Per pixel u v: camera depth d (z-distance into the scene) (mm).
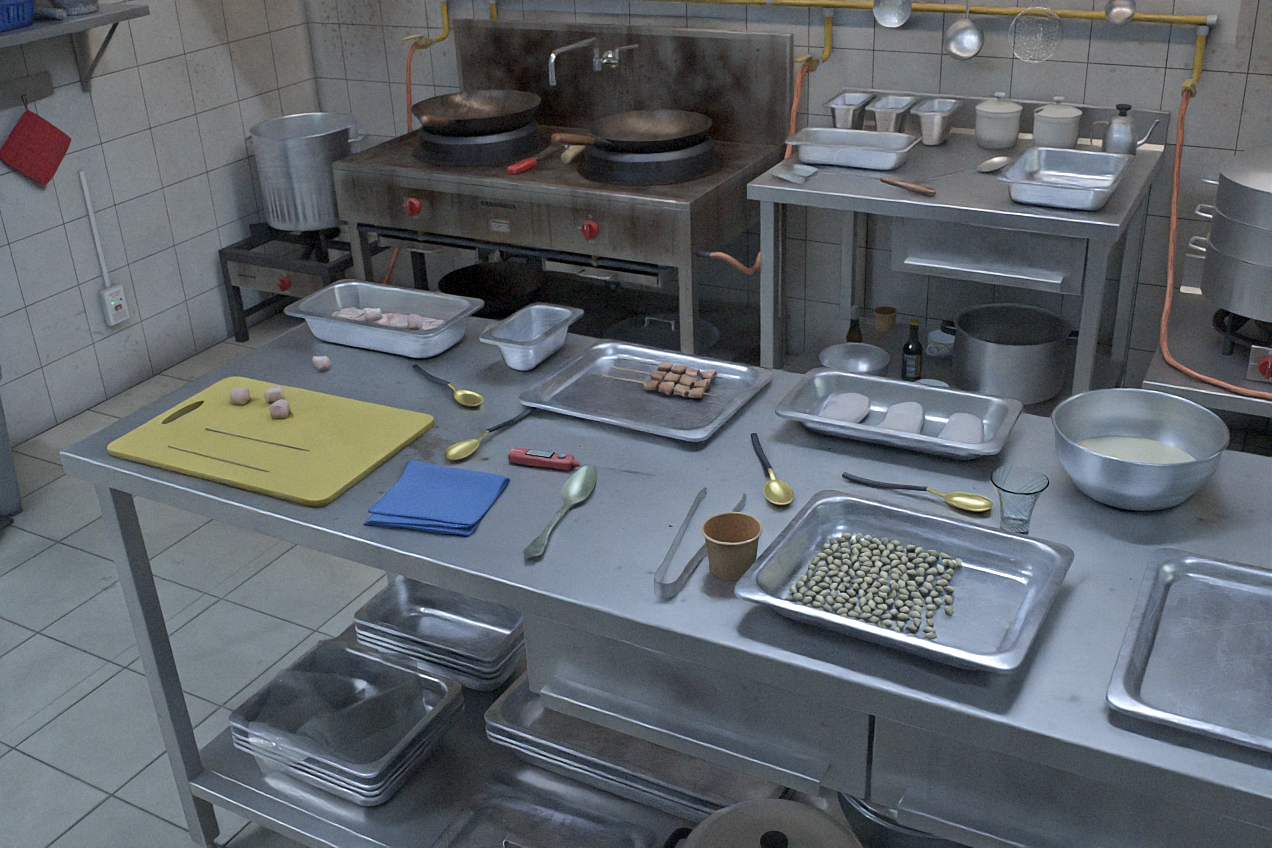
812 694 1365
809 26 3690
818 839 1770
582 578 1527
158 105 4072
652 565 1546
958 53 3445
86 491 3551
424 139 3814
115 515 1938
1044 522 1592
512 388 2023
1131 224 3368
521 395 1953
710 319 3995
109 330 4064
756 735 1470
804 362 3633
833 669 1349
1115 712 1264
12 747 2577
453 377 2072
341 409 1954
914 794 1380
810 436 1830
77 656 2851
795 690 1375
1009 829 1327
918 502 1650
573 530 1627
